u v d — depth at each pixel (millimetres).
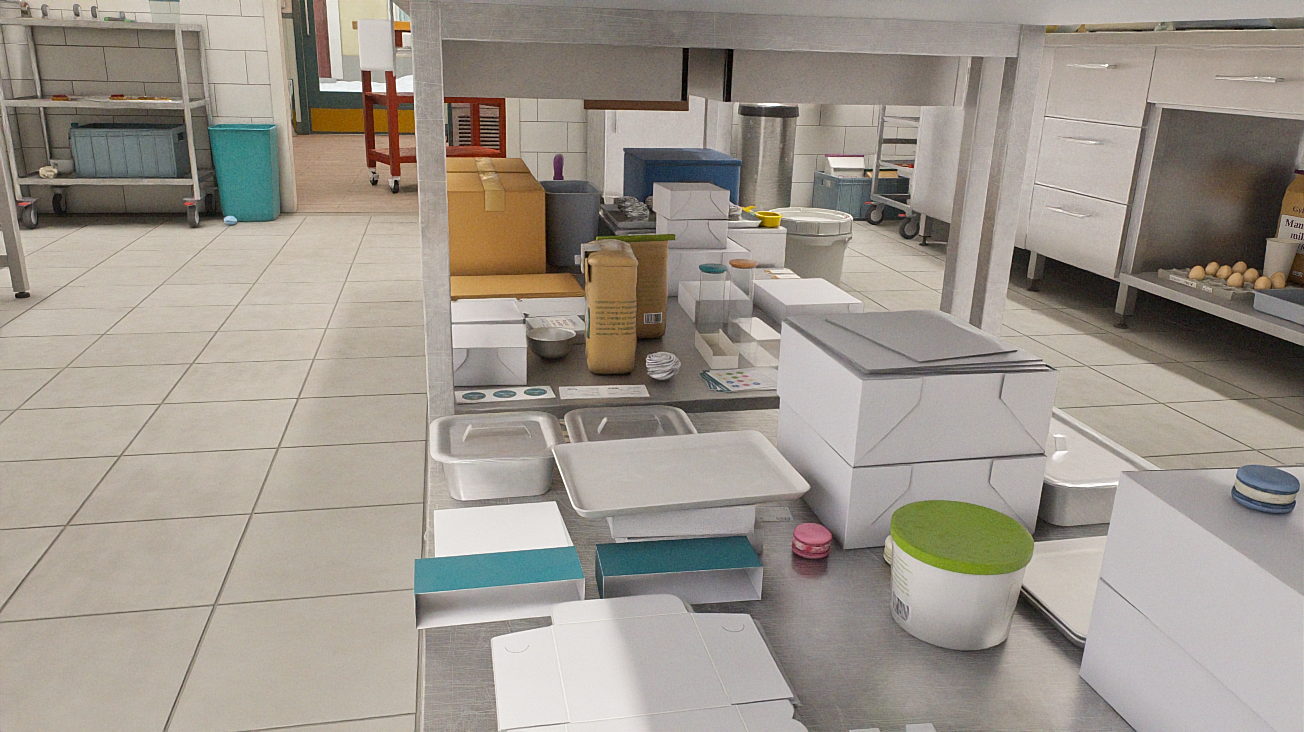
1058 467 1253
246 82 4486
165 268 3492
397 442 2033
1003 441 1158
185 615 1403
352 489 1813
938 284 3611
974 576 929
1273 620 694
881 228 4758
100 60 4337
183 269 3486
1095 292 3561
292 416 2162
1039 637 990
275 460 1928
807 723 852
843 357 1153
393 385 2370
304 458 1941
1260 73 2467
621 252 1712
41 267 3451
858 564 1122
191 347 2613
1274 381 2606
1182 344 2927
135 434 2033
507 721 808
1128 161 2955
